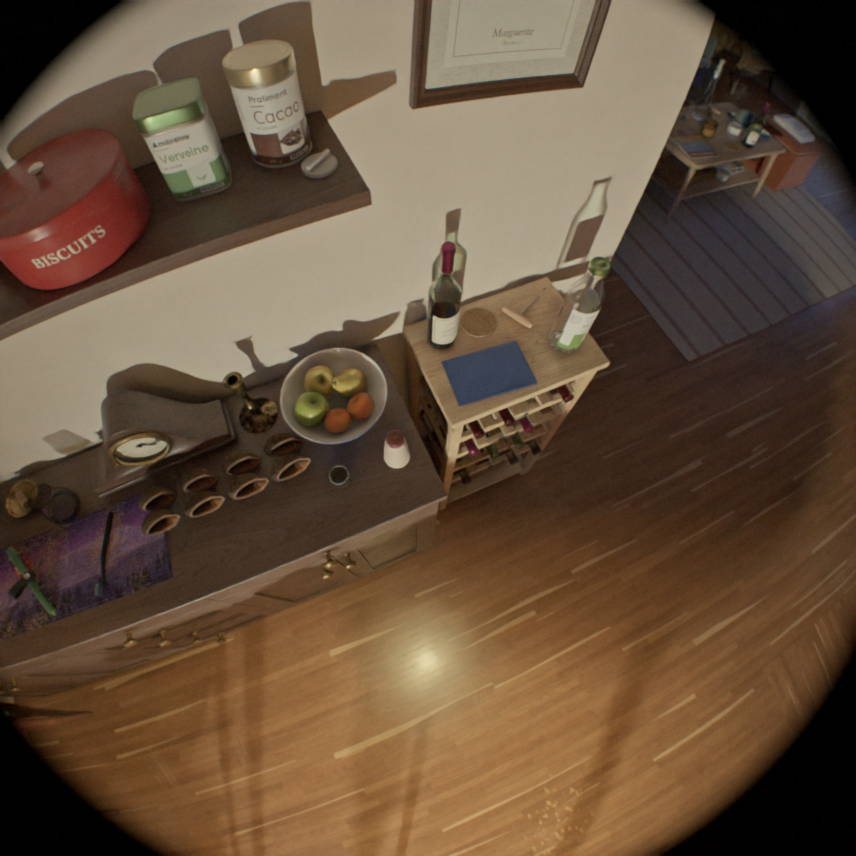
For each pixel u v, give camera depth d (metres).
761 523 1.741
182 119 0.441
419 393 1.430
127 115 0.509
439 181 0.815
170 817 1.311
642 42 0.691
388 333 1.161
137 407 0.865
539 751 1.416
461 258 1.027
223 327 0.908
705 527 1.745
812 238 2.522
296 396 1.035
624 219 1.141
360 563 1.306
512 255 1.092
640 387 2.046
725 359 2.109
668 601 1.624
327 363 1.066
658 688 1.488
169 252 0.488
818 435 1.912
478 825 1.316
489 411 1.027
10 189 0.430
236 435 1.043
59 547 0.924
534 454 1.492
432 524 1.238
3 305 0.465
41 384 0.814
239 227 0.502
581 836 1.279
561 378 1.060
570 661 1.546
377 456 1.012
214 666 1.556
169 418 0.922
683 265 2.388
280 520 0.950
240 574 0.901
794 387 2.032
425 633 1.604
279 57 0.448
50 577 0.893
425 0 0.513
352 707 1.496
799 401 1.996
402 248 0.926
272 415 1.055
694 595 1.628
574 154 0.879
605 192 1.019
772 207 2.645
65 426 0.944
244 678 1.539
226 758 1.416
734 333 2.176
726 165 2.569
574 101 0.763
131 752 1.410
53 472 1.007
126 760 1.395
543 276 1.225
